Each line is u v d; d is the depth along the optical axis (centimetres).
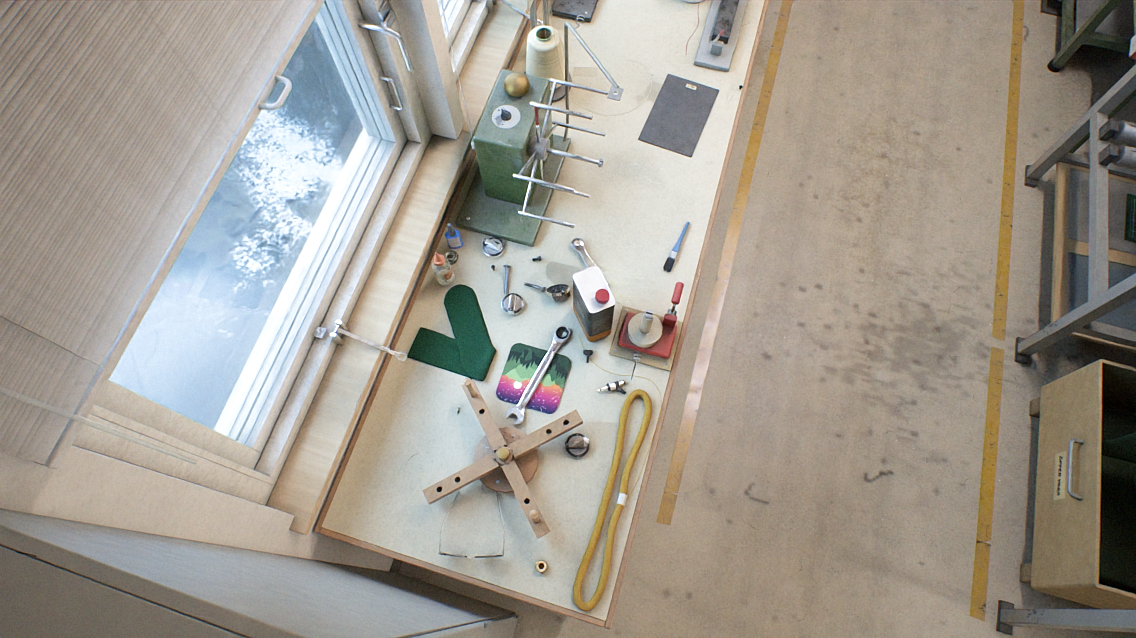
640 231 187.2
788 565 238.6
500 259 184.6
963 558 238.4
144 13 71.1
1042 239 285.2
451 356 173.8
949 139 304.6
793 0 336.8
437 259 171.1
